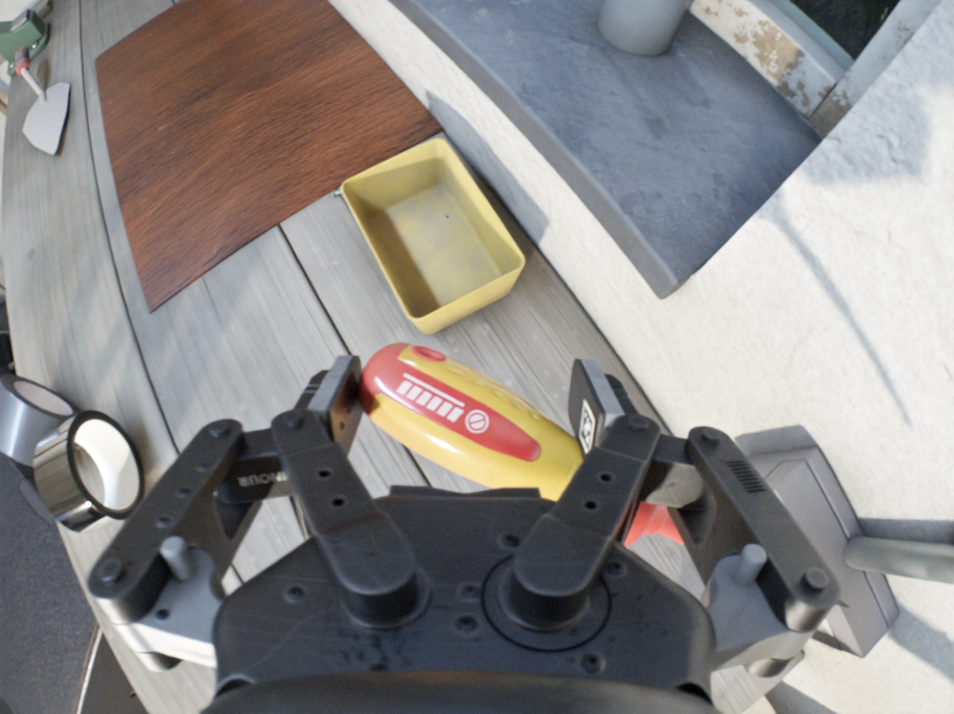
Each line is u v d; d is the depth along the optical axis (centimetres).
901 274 13.7
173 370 44.7
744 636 6.6
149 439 43.0
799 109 30.6
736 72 31.5
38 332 46.1
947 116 8.7
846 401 19.9
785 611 6.6
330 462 9.1
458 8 33.0
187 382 44.4
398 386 13.9
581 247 39.2
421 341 45.2
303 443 10.5
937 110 8.9
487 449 13.5
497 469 13.7
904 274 13.5
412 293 46.1
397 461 42.6
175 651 6.5
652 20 27.9
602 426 12.3
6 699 58.6
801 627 6.4
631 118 30.0
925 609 18.3
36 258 48.7
